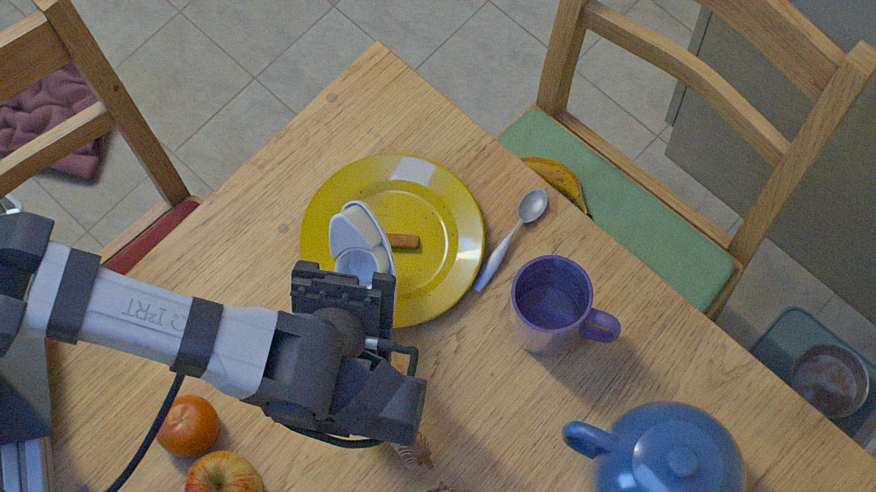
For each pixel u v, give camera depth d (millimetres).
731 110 1521
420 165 1412
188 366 964
